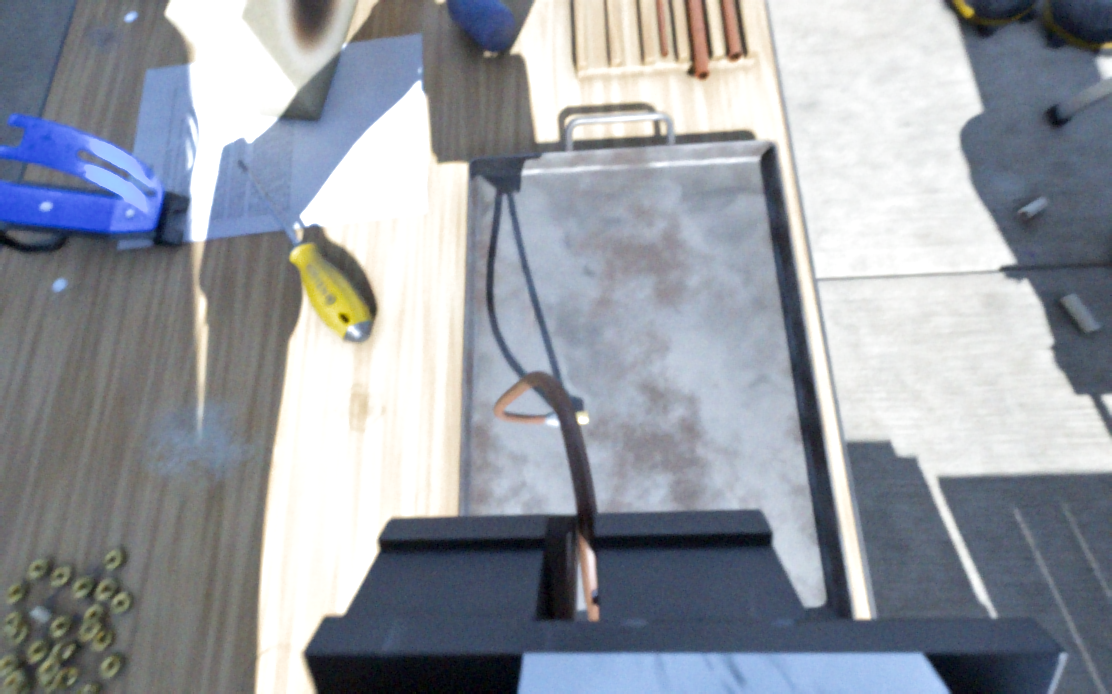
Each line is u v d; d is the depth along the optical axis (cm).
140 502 39.0
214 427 40.2
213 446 39.8
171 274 44.3
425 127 46.9
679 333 39.6
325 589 36.4
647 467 37.0
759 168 43.2
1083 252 115.1
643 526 6.9
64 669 35.1
